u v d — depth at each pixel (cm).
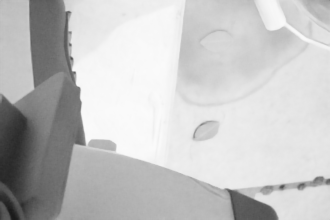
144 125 28.5
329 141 111.5
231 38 94.9
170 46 26.5
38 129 12.3
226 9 92.2
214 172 109.7
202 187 16.0
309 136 109.8
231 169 110.1
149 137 28.9
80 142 16.9
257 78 100.3
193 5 90.7
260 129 106.4
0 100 12.6
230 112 103.0
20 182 11.1
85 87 26.7
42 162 11.1
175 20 25.9
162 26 25.8
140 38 25.9
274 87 102.1
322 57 100.7
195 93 99.4
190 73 96.9
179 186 15.8
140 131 28.6
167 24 25.8
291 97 104.0
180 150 105.3
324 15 68.0
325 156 113.4
